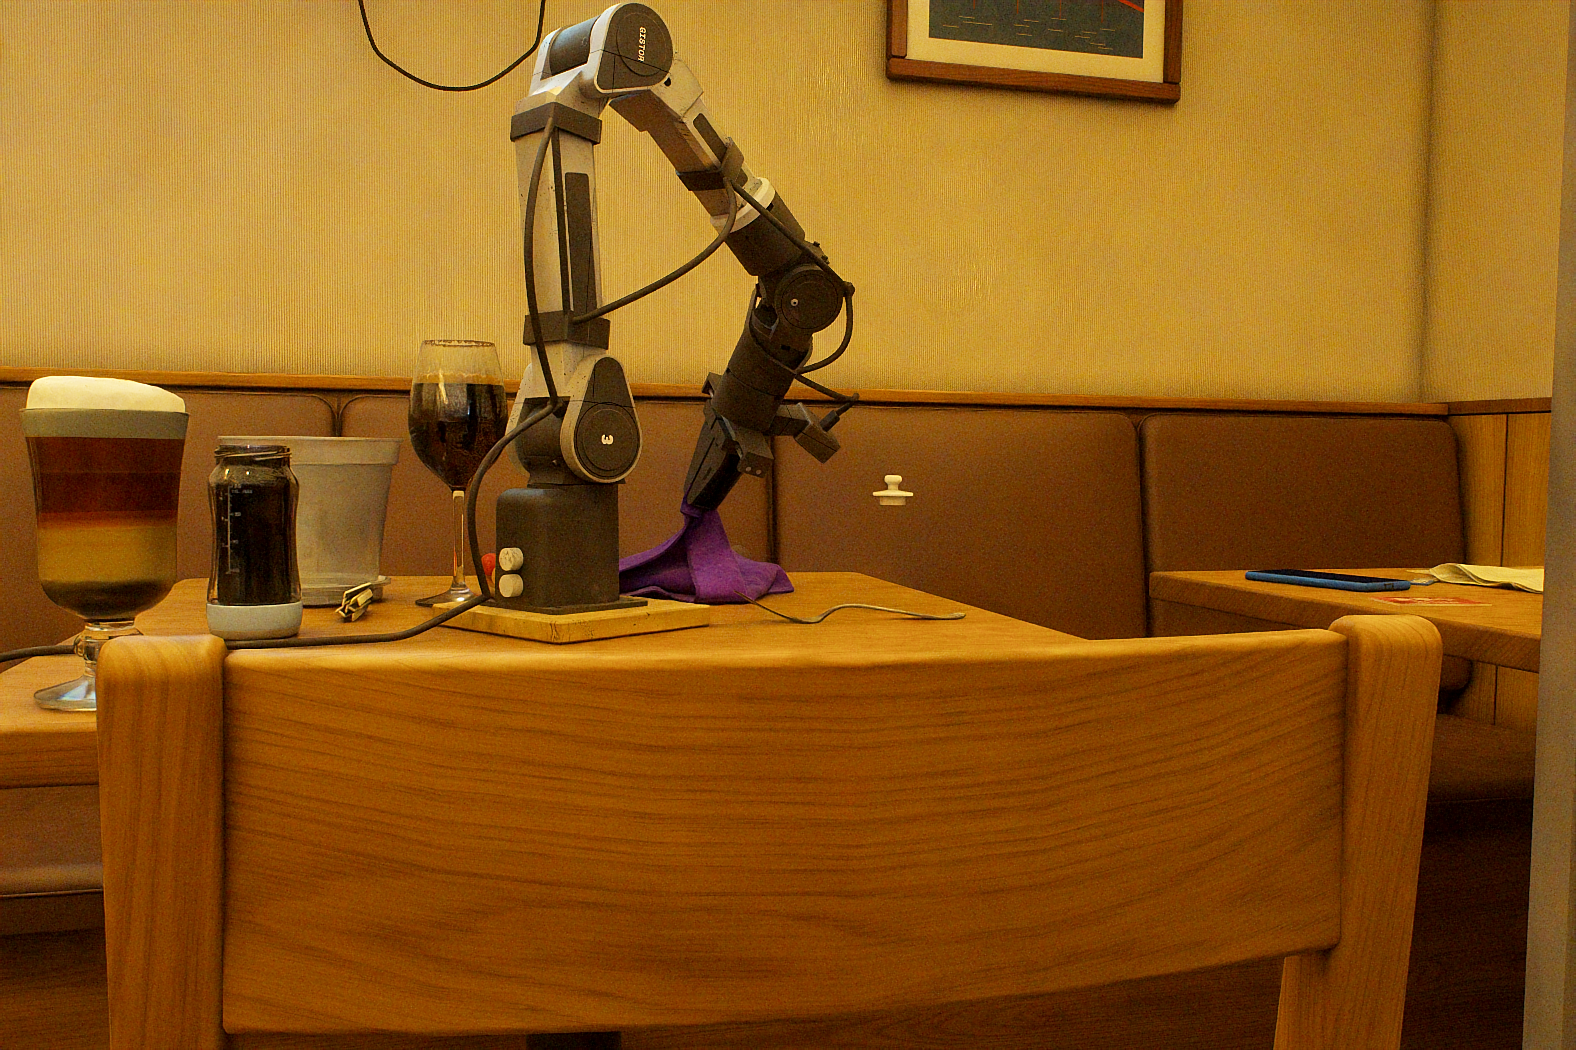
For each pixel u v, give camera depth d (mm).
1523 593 1351
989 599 1995
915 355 2114
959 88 2107
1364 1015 446
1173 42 2172
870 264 2086
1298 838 429
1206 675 409
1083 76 2136
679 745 366
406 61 1893
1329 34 2271
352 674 358
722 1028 1575
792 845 374
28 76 1772
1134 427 2102
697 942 370
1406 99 2317
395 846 361
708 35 2000
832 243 2068
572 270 960
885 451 1978
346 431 1793
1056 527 2035
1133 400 2130
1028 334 2161
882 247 2089
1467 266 2250
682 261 2010
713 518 1225
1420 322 2351
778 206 1084
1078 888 398
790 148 2042
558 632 903
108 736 345
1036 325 2164
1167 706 405
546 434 972
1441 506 2225
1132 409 2148
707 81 2004
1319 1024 449
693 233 2012
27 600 1665
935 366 2123
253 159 1849
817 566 1939
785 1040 1596
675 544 1242
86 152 1795
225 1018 363
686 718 366
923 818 382
